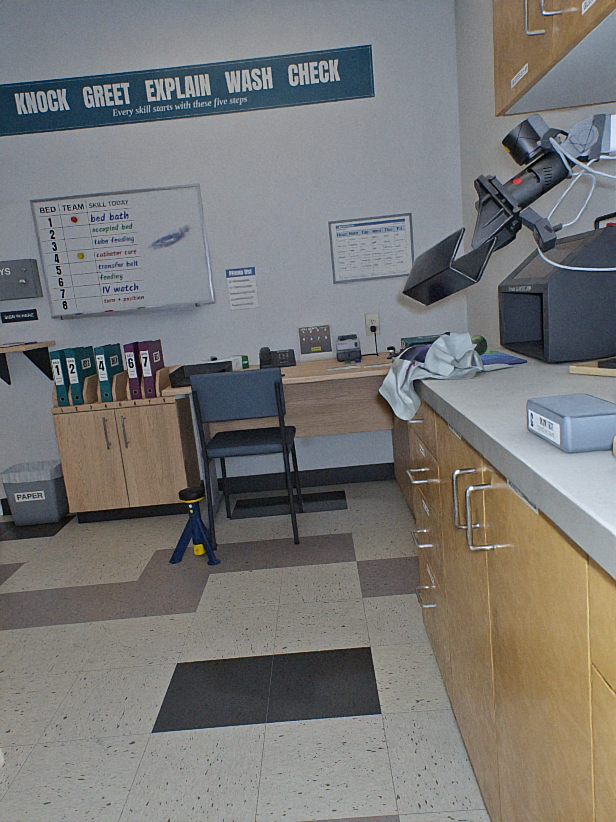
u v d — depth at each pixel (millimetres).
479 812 1276
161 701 1730
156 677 1843
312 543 2704
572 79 1306
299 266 3273
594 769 617
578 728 647
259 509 3212
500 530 867
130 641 2058
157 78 3103
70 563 2763
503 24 1428
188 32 3063
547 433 677
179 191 3194
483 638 1041
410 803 1313
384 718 1571
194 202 3204
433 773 1385
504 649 911
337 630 1993
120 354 3319
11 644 2124
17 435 3476
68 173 3199
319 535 2786
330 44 3064
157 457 3142
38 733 1656
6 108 3141
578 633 619
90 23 3062
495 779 1063
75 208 3218
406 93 3102
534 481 602
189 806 1364
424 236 3235
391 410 3248
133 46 3079
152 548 2835
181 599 2313
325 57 3074
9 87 3122
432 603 1584
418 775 1383
